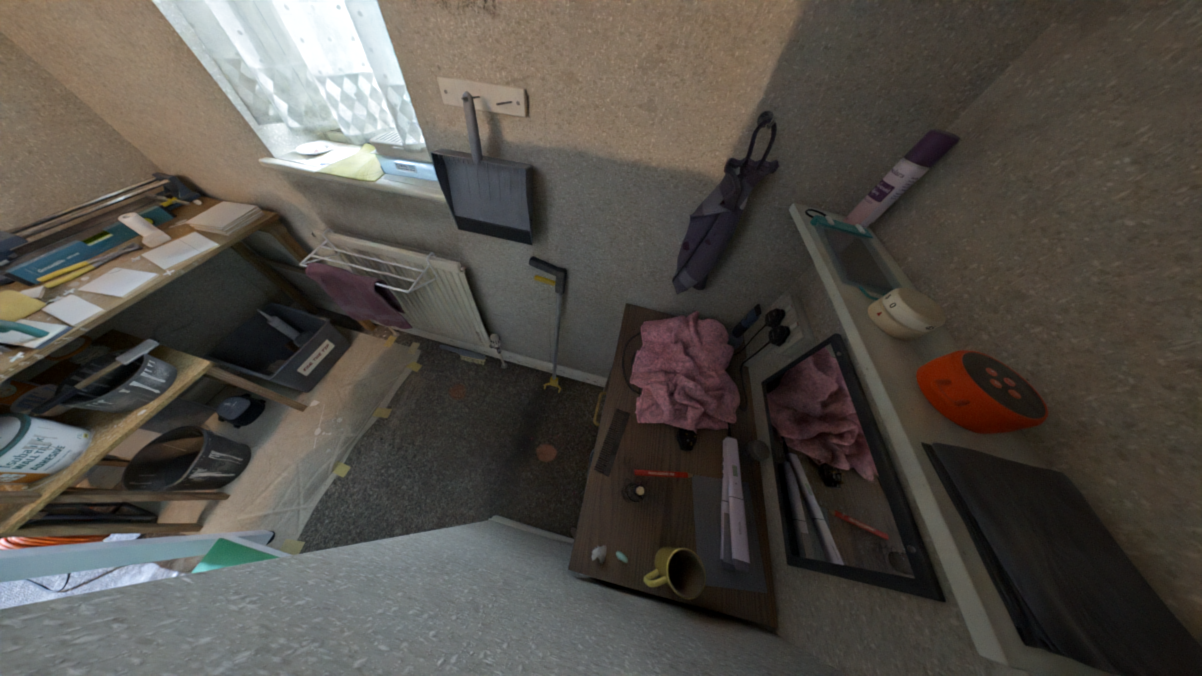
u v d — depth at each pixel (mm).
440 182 651
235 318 1307
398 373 1461
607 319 1058
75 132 790
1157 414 196
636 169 592
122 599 134
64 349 803
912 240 426
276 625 154
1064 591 170
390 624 192
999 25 317
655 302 918
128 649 111
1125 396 211
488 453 1273
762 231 629
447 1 436
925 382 274
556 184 667
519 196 667
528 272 953
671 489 606
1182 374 190
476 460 1249
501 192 670
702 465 643
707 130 500
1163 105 221
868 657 339
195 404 1173
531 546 723
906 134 425
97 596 130
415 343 1581
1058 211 272
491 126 589
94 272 734
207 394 1257
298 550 985
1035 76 312
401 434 1280
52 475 668
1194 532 173
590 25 422
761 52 398
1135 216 225
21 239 693
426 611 227
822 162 490
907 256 428
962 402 238
